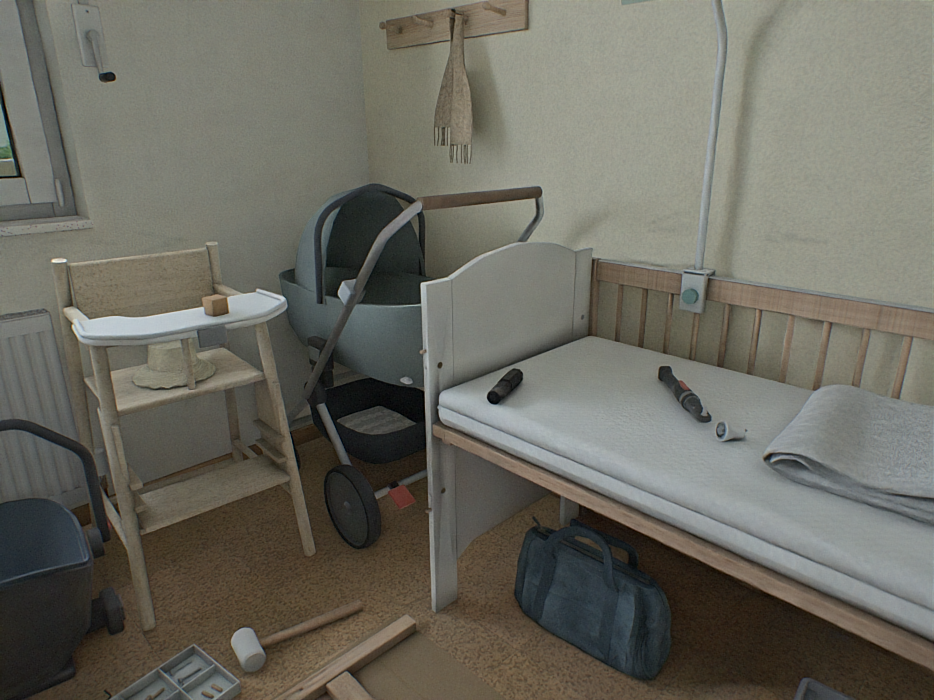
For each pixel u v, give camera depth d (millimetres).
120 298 1670
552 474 1228
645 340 1753
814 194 1371
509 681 1415
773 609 1621
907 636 832
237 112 2050
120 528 1616
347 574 1761
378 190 1898
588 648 1467
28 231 1704
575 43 1693
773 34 1356
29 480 1777
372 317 1731
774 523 933
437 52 2052
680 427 1224
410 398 2308
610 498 1146
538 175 1880
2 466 1721
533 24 1772
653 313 1716
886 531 905
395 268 2195
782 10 1334
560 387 1420
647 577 1406
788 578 940
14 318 1668
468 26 1913
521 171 1922
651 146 1609
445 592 1622
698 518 1010
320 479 2244
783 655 1480
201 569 1787
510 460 1286
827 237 1373
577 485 1189
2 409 1692
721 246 1541
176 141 1940
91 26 1705
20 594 1166
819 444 1037
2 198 1744
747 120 1433
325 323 1916
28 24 1719
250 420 2329
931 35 1174
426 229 2290
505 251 1495
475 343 1492
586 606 1466
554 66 1755
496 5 1822
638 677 1401
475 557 1826
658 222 1644
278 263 2268
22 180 1766
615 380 1457
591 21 1646
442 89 1990
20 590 1162
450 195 1478
